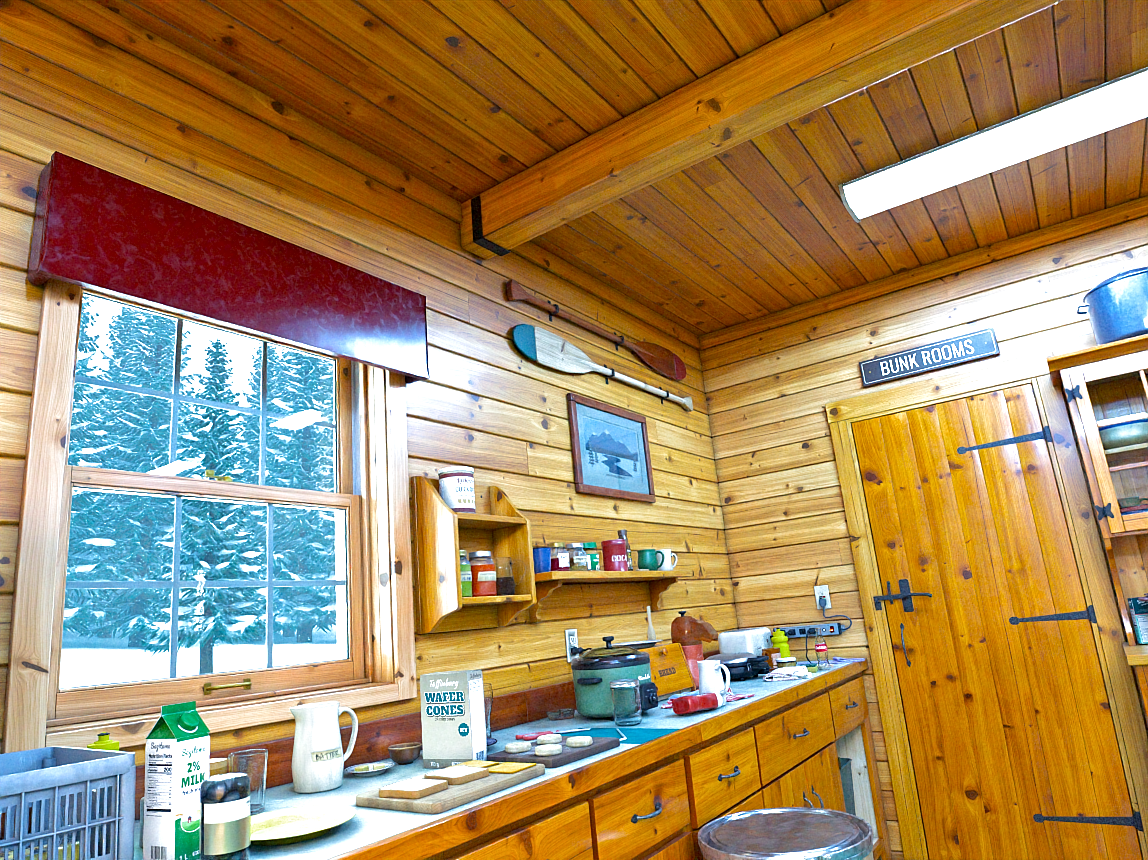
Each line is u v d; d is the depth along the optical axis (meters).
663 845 1.789
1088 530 2.980
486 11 1.835
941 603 3.268
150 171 1.727
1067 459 3.064
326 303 1.963
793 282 3.612
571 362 3.024
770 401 3.924
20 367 1.412
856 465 3.587
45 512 1.377
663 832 1.772
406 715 1.967
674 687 2.655
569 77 2.094
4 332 1.402
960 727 3.143
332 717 1.594
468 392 2.508
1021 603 3.083
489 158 2.433
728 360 4.108
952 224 3.155
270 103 2.048
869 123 2.417
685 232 3.036
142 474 1.659
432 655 2.114
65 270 1.440
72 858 0.991
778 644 3.358
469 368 2.533
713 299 3.730
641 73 2.104
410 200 2.475
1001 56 2.141
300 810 1.302
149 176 1.722
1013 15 1.743
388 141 2.298
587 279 3.309
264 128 2.035
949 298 3.465
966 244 3.356
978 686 3.128
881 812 3.236
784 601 3.712
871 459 3.549
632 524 3.190
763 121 2.081
